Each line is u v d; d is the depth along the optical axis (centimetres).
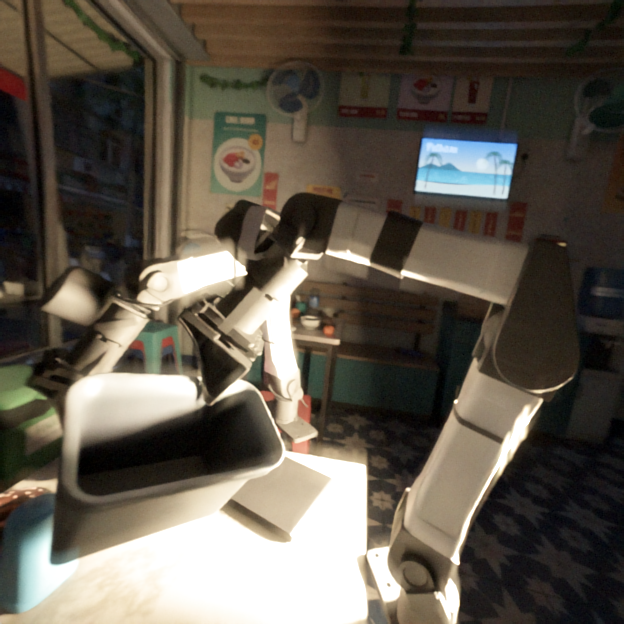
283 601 38.6
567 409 217.5
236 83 247.9
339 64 232.0
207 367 36.9
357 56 217.9
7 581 35.5
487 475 29.8
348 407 245.8
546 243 24.2
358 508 54.2
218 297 39.9
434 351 266.2
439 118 239.0
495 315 32.3
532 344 25.3
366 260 31.8
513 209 242.0
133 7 188.6
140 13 193.8
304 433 73.8
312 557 44.5
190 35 212.7
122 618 35.6
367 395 239.1
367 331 271.3
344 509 53.6
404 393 235.1
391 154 248.0
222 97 258.6
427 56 210.5
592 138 228.4
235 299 35.8
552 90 227.3
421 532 31.9
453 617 33.2
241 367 37.3
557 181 235.3
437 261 29.3
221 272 55.6
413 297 256.6
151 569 40.8
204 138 265.6
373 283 264.9
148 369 200.3
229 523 48.5
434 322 262.6
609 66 210.9
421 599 31.4
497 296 27.0
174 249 262.7
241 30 209.5
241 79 254.5
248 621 36.3
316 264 268.9
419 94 238.4
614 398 222.5
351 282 267.2
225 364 35.9
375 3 172.9
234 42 225.3
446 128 239.9
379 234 30.8
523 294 25.1
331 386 227.1
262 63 239.0
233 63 241.8
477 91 232.9
